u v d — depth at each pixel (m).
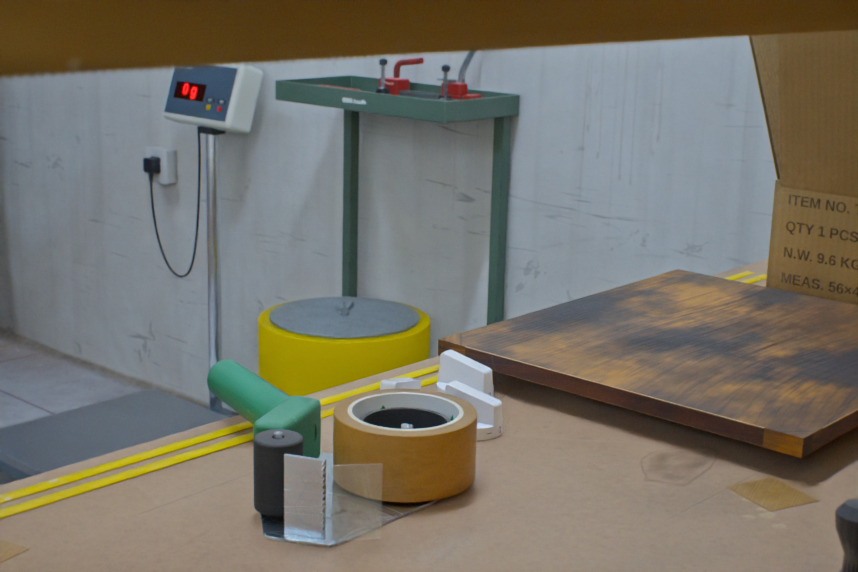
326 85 2.803
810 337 1.239
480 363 1.173
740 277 1.609
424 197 2.854
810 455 1.043
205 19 0.397
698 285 1.423
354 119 2.906
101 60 0.373
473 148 2.739
